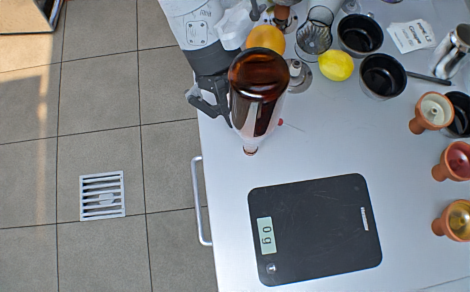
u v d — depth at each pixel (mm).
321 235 625
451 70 708
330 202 645
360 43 771
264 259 611
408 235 642
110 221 1526
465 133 696
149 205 1553
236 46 442
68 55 1805
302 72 740
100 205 1548
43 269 1448
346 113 724
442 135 711
